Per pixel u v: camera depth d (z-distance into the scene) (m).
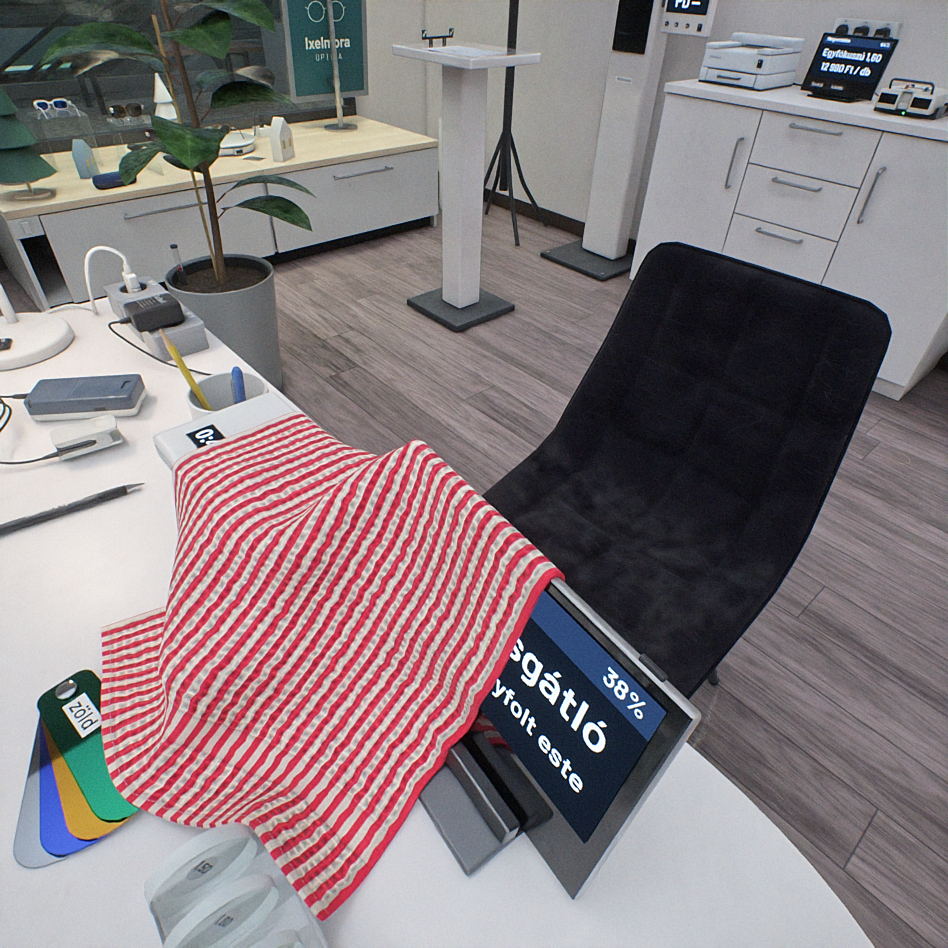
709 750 1.221
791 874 0.404
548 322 2.640
